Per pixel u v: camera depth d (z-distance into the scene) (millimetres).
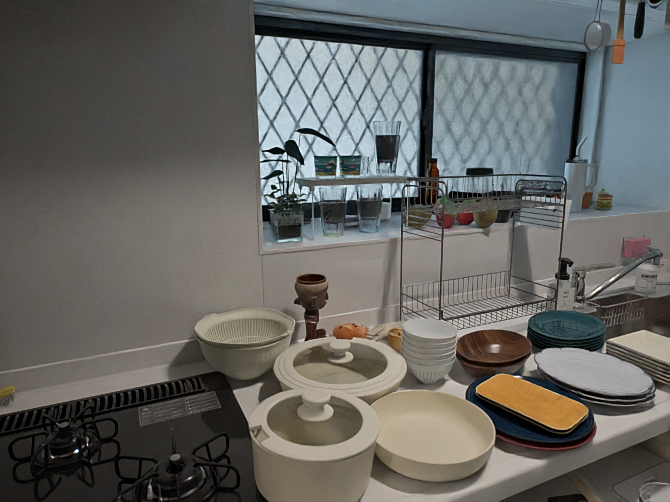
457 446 813
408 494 707
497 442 829
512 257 1559
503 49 1952
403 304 1393
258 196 1150
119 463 769
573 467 814
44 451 753
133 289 1069
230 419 891
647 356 1020
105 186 1005
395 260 1361
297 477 633
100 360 1059
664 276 1875
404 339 1022
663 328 1687
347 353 989
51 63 925
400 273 1350
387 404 893
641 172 1989
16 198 942
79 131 966
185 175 1070
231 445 813
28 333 996
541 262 1622
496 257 1528
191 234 1101
